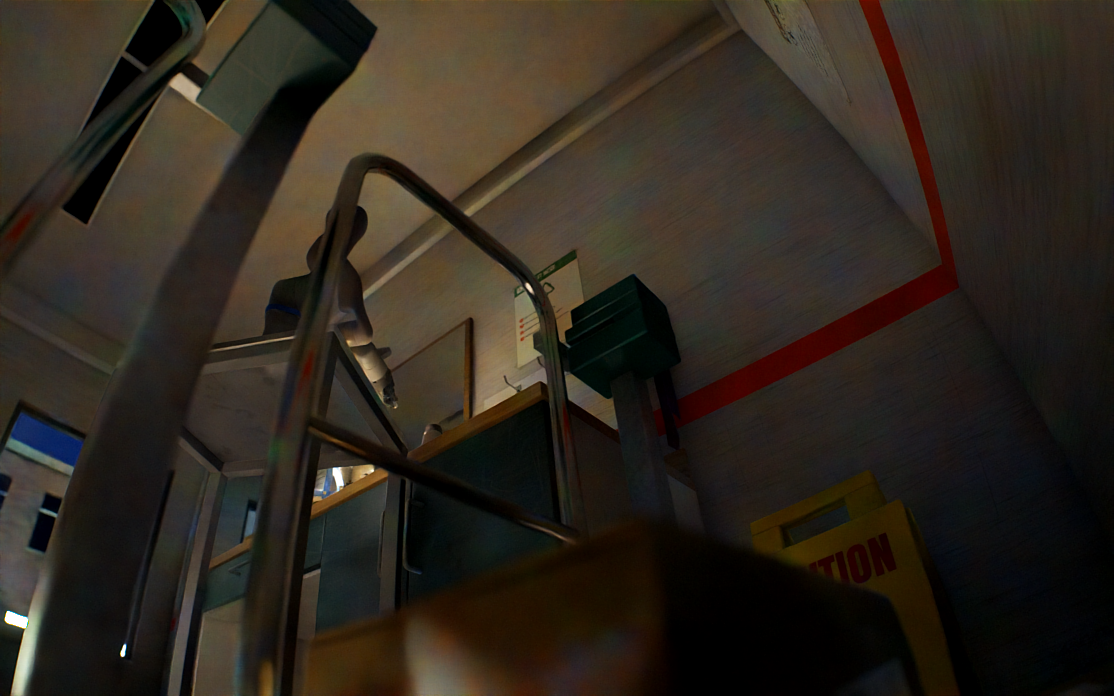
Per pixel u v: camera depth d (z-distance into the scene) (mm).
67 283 3066
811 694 171
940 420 1054
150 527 217
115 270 3062
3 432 2596
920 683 292
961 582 887
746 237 1627
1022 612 790
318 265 474
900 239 1300
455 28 2323
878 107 1004
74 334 3265
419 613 205
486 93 2590
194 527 3394
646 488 693
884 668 242
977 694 664
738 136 1859
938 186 914
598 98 2604
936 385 1092
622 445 749
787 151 1683
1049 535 818
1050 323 681
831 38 1016
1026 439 921
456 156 2841
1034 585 798
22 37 1870
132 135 2385
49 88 2107
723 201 1757
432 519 997
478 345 2214
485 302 2331
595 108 2571
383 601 898
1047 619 756
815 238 1470
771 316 1448
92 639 172
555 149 2567
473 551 897
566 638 154
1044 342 740
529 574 179
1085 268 497
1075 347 620
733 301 1549
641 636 139
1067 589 756
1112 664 265
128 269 3075
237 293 3363
